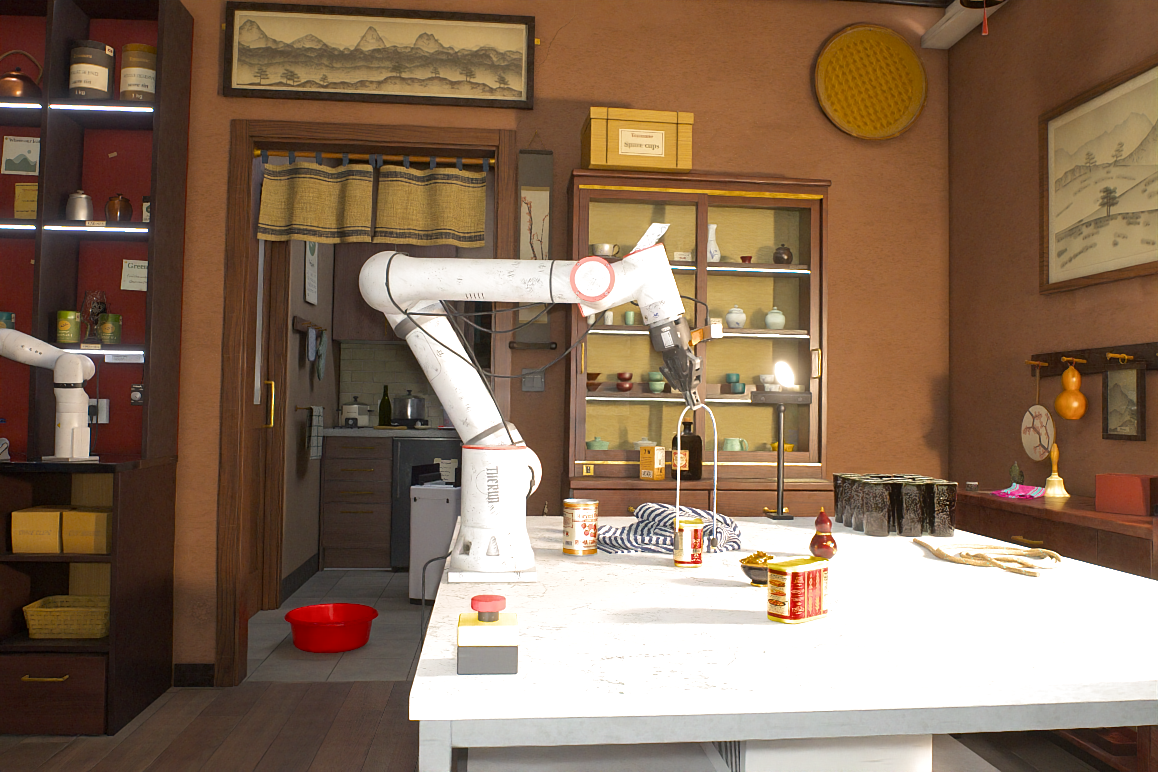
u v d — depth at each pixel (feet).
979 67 10.994
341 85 11.003
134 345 9.787
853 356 11.546
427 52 11.117
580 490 9.750
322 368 17.277
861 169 11.639
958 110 11.505
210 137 10.862
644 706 3.079
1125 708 3.310
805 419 11.091
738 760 6.017
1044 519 7.798
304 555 16.908
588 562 5.719
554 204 11.239
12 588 9.246
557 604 4.474
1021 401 9.991
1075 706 3.288
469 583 4.968
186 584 10.666
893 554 6.215
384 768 8.345
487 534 5.065
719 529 6.168
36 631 9.157
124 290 10.652
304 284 16.479
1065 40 9.267
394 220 11.109
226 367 10.752
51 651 9.051
